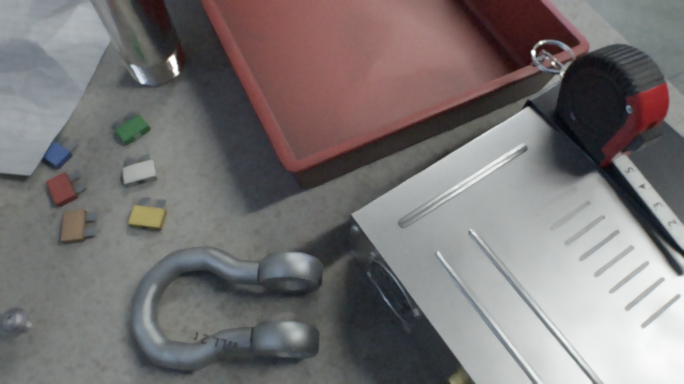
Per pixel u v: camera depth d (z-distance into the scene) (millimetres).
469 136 306
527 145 239
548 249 214
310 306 257
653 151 235
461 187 228
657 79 197
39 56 336
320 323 253
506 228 219
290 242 273
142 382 240
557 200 226
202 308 256
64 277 264
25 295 259
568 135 239
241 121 311
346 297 259
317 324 253
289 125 306
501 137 241
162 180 291
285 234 276
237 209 283
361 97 316
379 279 241
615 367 192
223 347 228
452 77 324
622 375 190
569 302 204
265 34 341
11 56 336
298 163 245
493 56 332
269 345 217
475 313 202
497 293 205
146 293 247
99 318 254
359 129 305
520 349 195
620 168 224
